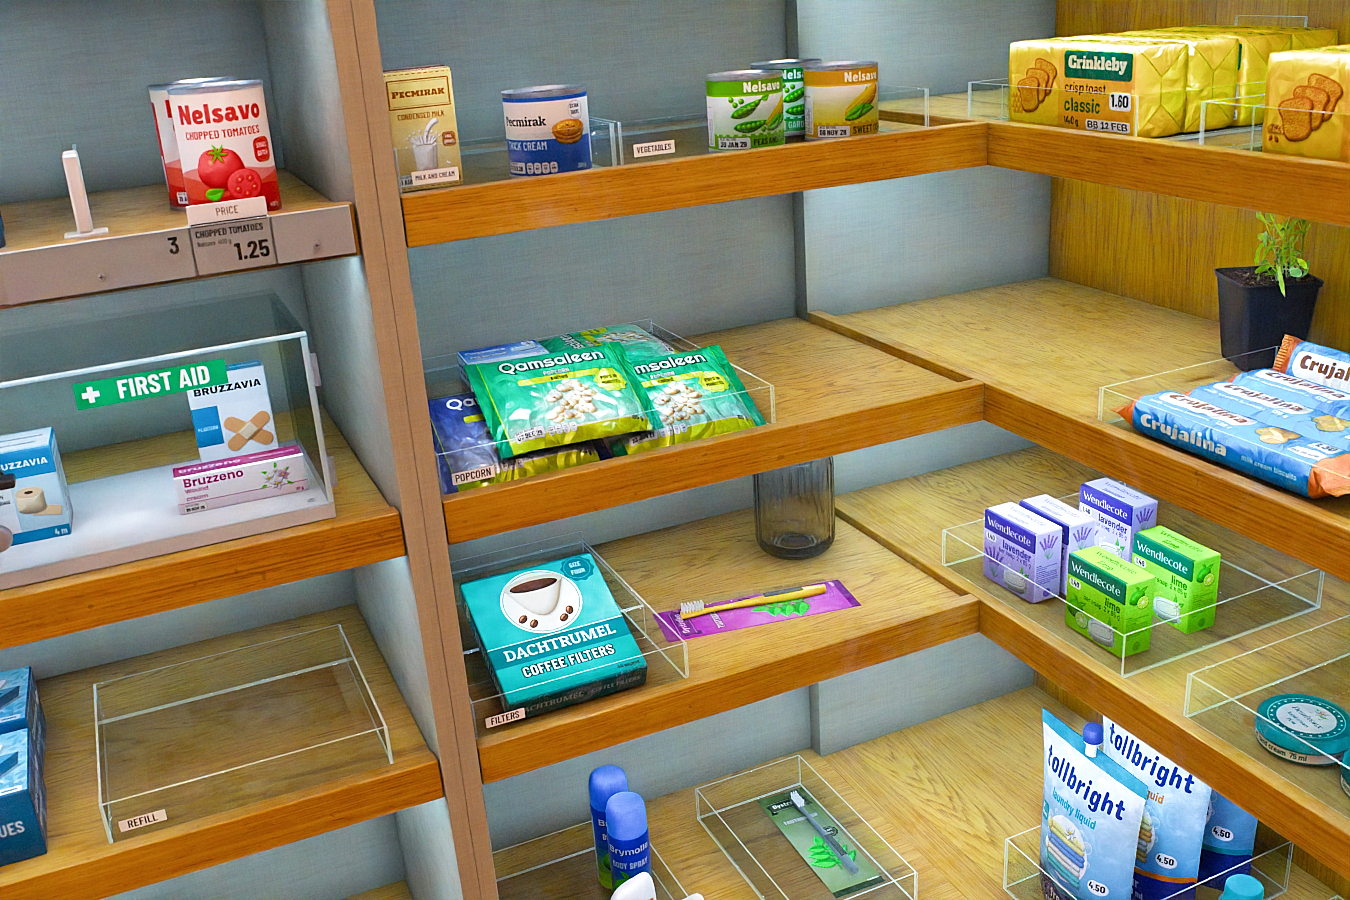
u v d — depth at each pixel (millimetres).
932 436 1834
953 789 1823
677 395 1289
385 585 1311
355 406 1251
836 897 1619
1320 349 1244
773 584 1545
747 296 1673
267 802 1165
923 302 1739
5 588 1049
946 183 1718
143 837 1125
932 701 1988
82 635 1439
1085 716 1963
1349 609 1392
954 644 1972
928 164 1251
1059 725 1525
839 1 1573
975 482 1802
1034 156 1213
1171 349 1469
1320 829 1050
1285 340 1297
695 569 1597
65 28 1257
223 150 1027
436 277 1492
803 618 1459
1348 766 1081
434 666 1179
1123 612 1306
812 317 1674
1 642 1014
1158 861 1513
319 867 1654
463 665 1192
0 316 1308
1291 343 1276
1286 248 1353
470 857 1257
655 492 1229
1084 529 1445
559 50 1475
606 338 1432
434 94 1105
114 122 1301
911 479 1827
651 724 1307
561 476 1182
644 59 1521
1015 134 1232
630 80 1521
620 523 1693
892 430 1327
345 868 1670
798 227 1660
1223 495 1080
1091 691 1297
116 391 1034
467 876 1262
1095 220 1726
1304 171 939
